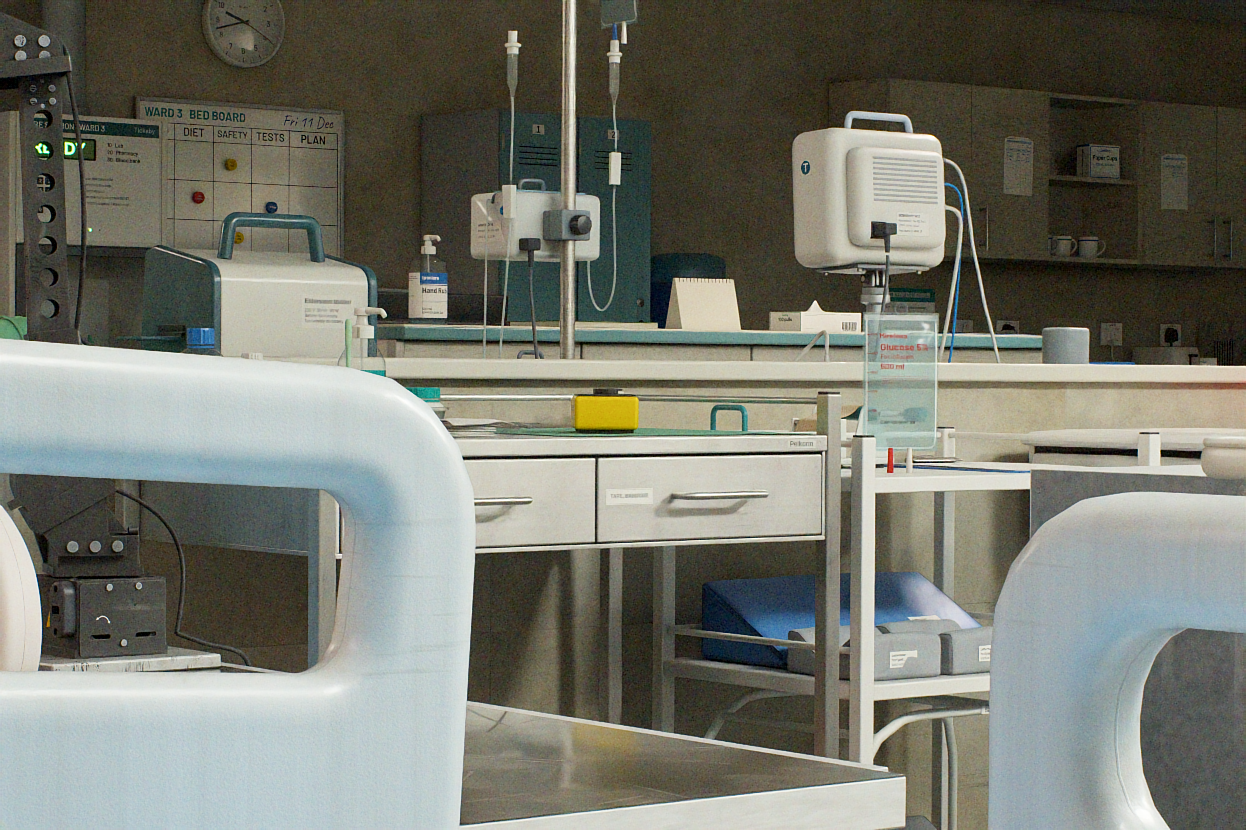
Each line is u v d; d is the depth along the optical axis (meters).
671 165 10.161
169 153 8.943
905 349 4.211
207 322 4.325
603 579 4.323
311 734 1.256
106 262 8.812
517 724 2.158
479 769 1.913
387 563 1.283
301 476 1.257
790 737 4.669
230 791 1.233
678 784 1.850
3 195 8.298
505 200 4.851
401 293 6.776
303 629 4.112
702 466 3.804
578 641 4.407
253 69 9.137
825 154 5.051
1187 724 3.218
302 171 9.233
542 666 4.367
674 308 7.004
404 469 1.283
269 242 9.163
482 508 3.592
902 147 5.132
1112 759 1.035
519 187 4.968
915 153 5.107
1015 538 4.971
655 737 2.087
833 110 10.579
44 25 8.500
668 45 10.145
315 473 1.260
